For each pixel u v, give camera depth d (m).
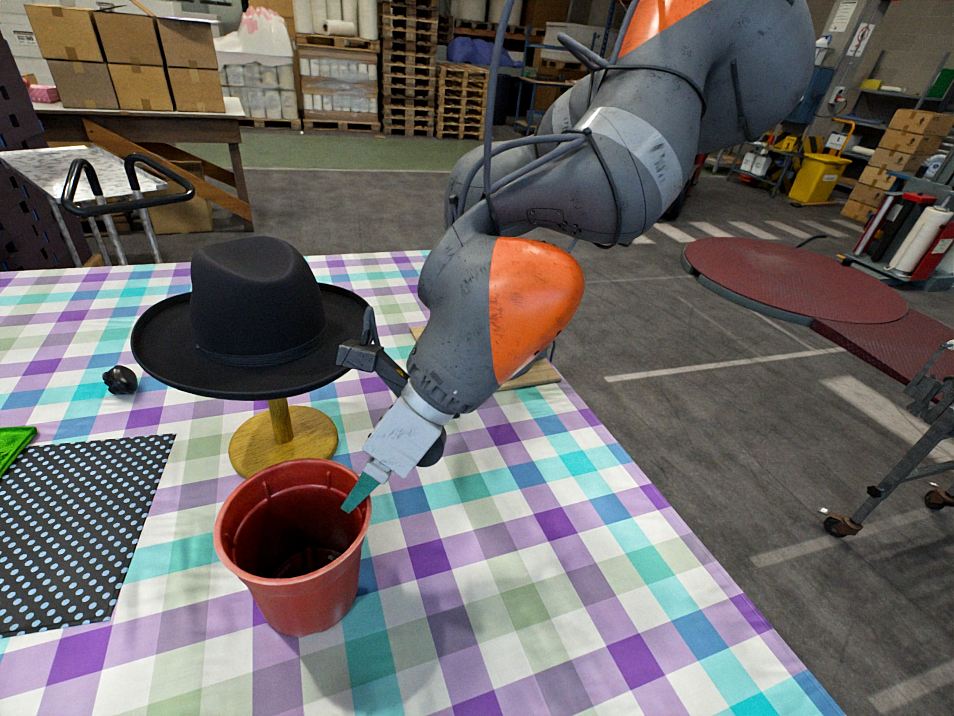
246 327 0.568
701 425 2.306
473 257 0.455
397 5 6.662
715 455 2.140
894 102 6.753
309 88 7.082
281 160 5.709
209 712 0.493
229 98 3.825
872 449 2.273
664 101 0.449
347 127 7.517
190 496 0.707
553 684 0.544
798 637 1.490
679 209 5.147
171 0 7.992
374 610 0.594
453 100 7.885
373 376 0.986
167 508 0.686
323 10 6.842
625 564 0.679
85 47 2.816
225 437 0.809
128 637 0.544
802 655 1.445
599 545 0.701
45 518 0.655
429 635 0.575
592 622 0.606
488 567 0.656
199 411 0.855
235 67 6.583
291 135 6.927
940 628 1.557
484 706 0.520
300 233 3.863
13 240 2.194
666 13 0.452
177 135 3.224
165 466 0.748
